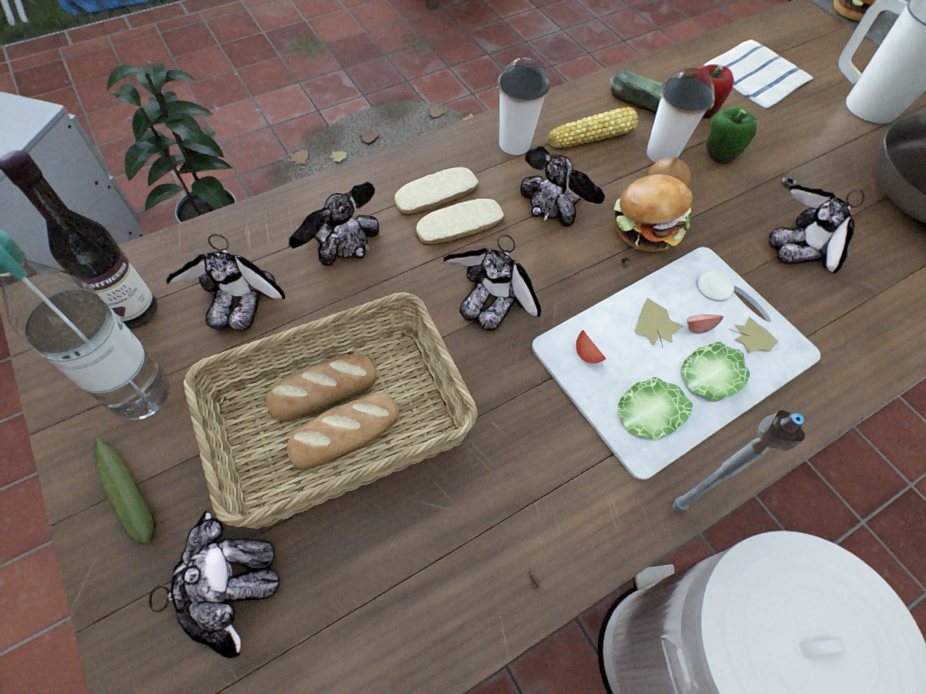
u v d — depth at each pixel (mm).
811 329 926
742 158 1126
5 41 2451
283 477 771
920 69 1081
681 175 1020
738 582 872
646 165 1108
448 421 819
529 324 914
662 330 901
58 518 740
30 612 1353
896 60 1091
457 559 730
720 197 1070
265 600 699
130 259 954
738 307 930
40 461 777
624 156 1119
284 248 977
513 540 744
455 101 2346
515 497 773
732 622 843
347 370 810
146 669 659
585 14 2697
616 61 2518
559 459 802
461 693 657
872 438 1647
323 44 2516
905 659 826
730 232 1027
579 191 971
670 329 899
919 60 1068
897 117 1206
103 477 738
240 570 715
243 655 669
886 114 1170
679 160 1029
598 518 762
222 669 661
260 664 665
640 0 2772
